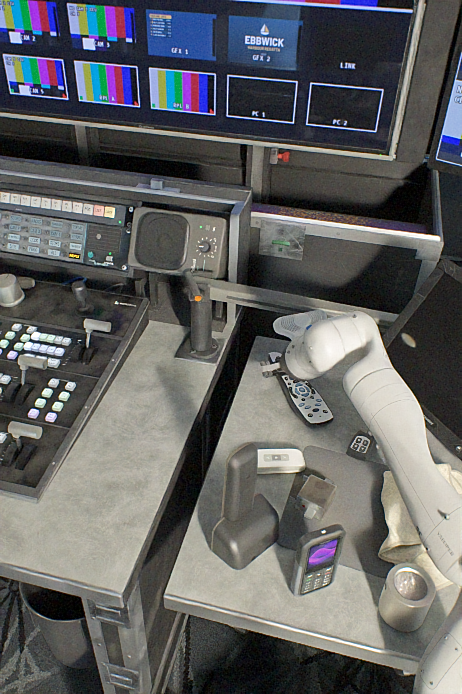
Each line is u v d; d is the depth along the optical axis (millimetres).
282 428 1052
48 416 1014
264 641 1503
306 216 1499
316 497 897
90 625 990
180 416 1069
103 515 899
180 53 1401
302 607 793
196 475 1242
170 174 1839
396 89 1334
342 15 1274
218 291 1110
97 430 1036
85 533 874
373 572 834
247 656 1472
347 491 944
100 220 1246
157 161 1824
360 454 988
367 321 815
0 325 1200
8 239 1290
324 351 802
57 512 901
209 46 1376
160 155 1830
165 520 1038
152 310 1326
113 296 1260
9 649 1471
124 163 1855
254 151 1683
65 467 970
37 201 1264
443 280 1008
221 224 1140
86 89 1510
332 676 1441
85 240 1257
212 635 1511
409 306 1041
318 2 1270
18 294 1239
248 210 1232
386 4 1242
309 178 1783
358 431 1035
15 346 1146
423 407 997
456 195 2969
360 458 988
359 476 968
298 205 1843
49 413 1020
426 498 637
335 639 761
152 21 1374
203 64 1404
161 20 1368
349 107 1381
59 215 1262
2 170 1267
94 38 1429
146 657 1069
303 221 1300
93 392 1066
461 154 1346
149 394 1112
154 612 1077
